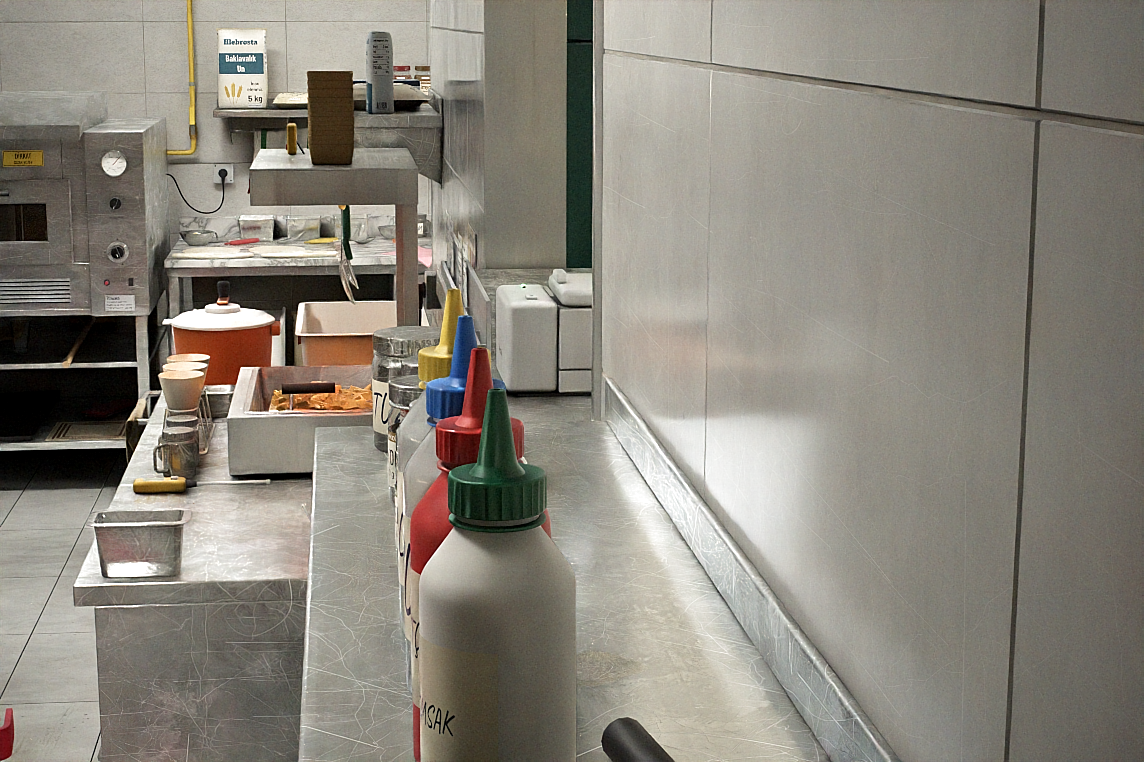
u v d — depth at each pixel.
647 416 1.545
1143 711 0.588
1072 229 0.638
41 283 7.189
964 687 0.760
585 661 1.087
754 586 1.107
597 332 1.808
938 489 0.789
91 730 4.924
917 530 0.820
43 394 8.138
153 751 3.288
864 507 0.903
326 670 1.070
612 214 1.720
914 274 0.816
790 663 1.020
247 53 7.884
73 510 7.107
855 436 0.916
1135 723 0.594
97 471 7.713
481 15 3.222
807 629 1.020
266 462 3.939
